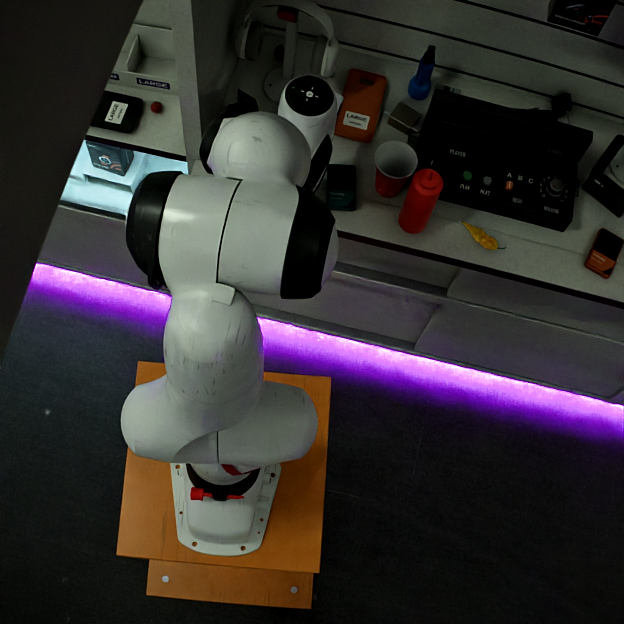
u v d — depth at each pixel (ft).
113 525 7.452
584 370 7.272
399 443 7.882
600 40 5.021
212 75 4.941
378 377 8.092
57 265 7.897
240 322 2.776
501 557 7.559
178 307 2.794
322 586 7.384
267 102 5.567
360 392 8.031
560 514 7.727
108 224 6.756
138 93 5.537
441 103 5.156
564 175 5.326
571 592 7.470
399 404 8.013
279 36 5.766
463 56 5.521
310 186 2.845
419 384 8.093
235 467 3.780
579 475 7.868
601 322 6.266
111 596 7.228
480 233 5.249
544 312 6.354
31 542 7.340
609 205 5.386
